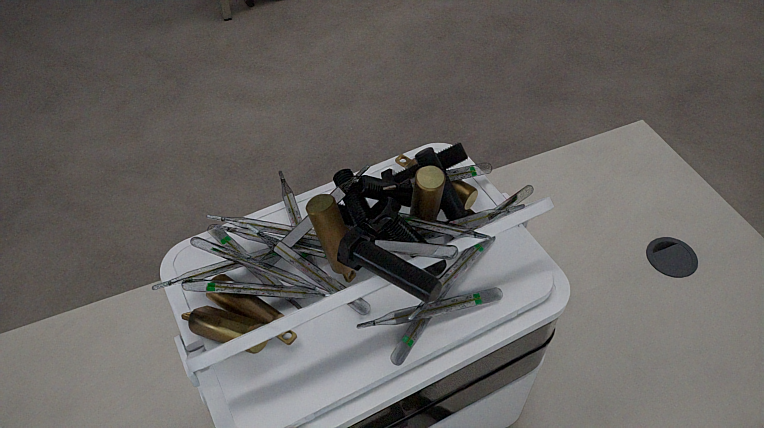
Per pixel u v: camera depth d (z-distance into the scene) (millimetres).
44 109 2232
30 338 838
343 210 570
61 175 2024
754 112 2143
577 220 946
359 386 491
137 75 2343
